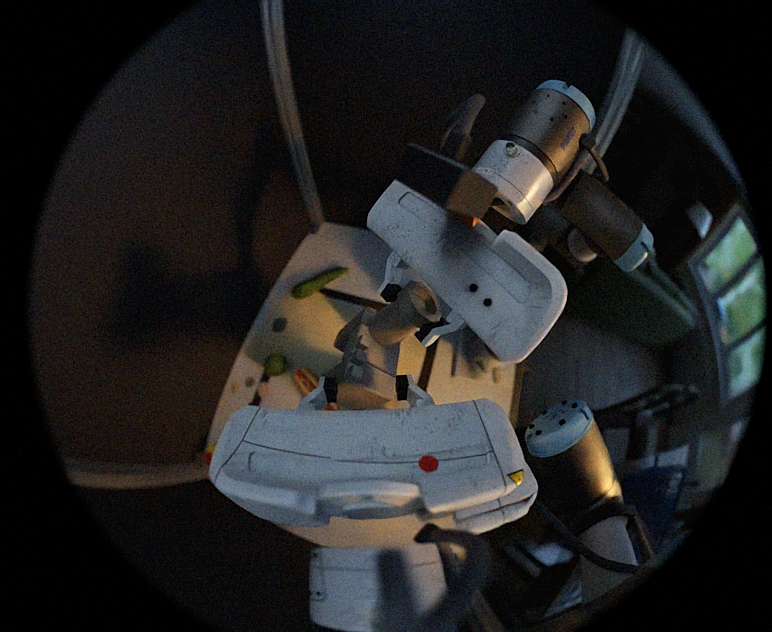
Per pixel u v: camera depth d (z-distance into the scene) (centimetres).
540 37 11.7
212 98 19.4
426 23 17.0
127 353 20.0
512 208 13.9
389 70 29.5
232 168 35.6
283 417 12.3
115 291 16.5
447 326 17.5
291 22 15.2
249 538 23.9
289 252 72.1
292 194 62.0
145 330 24.6
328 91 35.8
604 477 9.9
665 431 90.8
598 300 119.5
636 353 138.4
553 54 14.0
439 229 17.0
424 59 25.6
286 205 61.4
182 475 28.0
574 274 112.0
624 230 12.8
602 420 74.9
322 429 11.9
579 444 12.1
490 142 39.9
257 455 9.5
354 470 9.8
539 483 14.7
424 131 42.6
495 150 12.3
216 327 46.4
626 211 12.3
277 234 62.3
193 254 34.2
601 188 13.5
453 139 9.2
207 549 12.8
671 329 95.0
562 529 8.2
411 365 57.9
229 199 39.0
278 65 25.4
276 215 58.6
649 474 27.2
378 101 37.5
